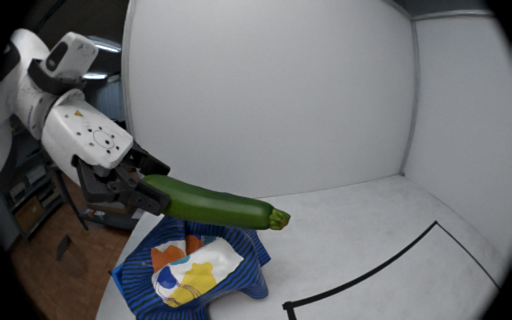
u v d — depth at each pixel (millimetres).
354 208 473
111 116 4473
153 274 148
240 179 521
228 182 518
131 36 279
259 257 307
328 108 476
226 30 341
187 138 441
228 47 363
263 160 508
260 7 323
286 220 154
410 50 414
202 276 152
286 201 538
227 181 516
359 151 563
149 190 131
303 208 499
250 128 463
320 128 498
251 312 197
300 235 390
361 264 270
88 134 85
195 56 357
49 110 50
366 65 432
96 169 98
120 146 127
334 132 512
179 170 474
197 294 135
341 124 505
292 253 335
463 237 167
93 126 97
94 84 3783
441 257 172
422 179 522
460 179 285
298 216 463
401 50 413
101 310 93
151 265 163
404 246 273
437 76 345
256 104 438
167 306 111
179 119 416
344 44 395
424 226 308
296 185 568
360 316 150
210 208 155
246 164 504
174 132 427
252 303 216
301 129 489
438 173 420
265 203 164
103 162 91
